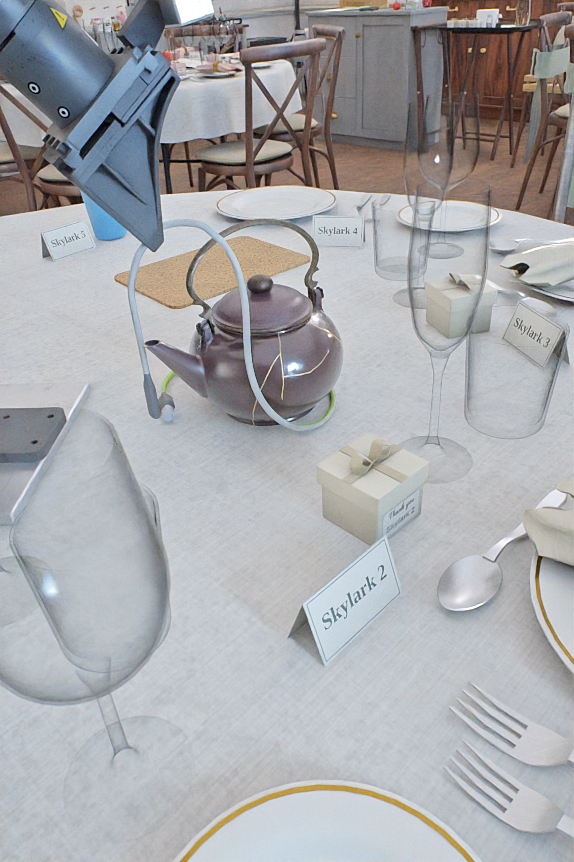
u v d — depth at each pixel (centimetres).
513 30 406.6
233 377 55.3
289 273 91.4
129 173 47.8
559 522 42.1
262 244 100.7
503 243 95.2
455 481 52.6
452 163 459.6
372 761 34.2
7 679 39.3
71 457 57.8
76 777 34.2
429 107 495.3
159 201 49.6
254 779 33.7
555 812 30.7
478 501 50.4
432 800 32.5
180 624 42.2
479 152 483.3
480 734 34.9
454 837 29.6
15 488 52.4
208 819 32.2
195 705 37.3
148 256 99.9
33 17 40.0
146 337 76.8
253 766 34.3
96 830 32.0
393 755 34.4
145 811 32.6
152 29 44.3
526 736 34.7
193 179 456.1
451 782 33.2
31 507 52.4
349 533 48.3
